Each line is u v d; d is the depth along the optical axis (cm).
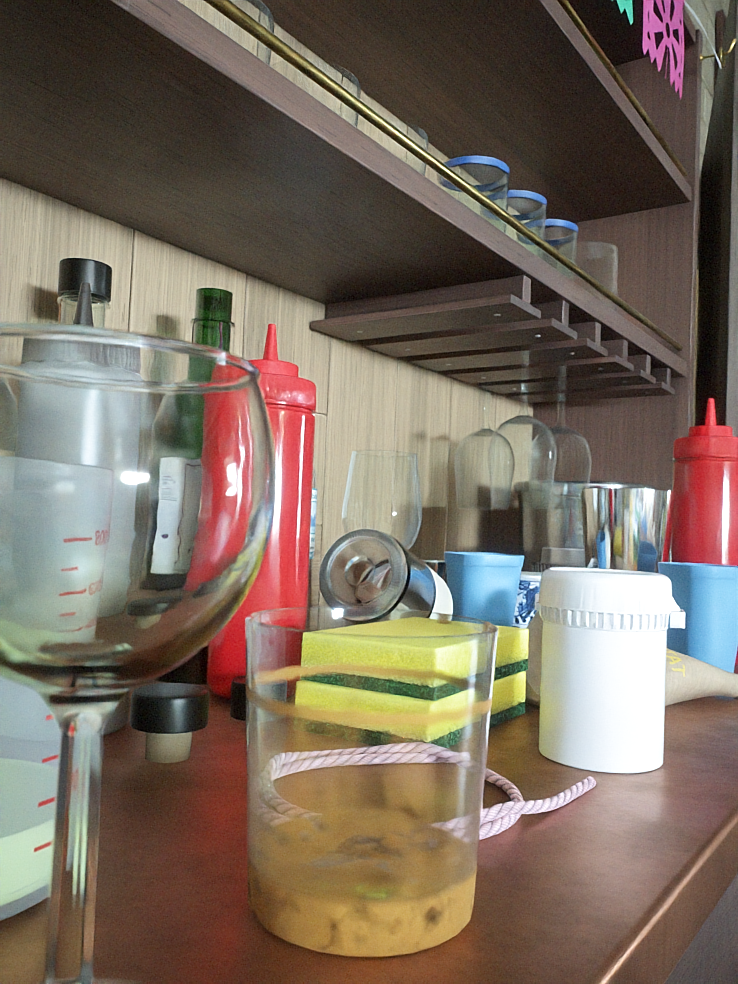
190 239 71.0
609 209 127.1
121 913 25.4
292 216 64.6
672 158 118.0
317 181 57.8
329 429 91.2
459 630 54.1
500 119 100.8
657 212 125.9
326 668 48.6
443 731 45.8
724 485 78.1
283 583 55.4
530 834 33.5
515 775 41.6
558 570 45.1
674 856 31.9
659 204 124.4
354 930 25.0
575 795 37.9
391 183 57.7
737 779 42.5
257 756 43.0
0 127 51.7
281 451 55.4
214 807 35.1
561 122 100.9
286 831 32.5
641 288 126.6
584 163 111.7
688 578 69.3
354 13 81.1
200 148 53.4
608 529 76.7
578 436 130.9
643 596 42.9
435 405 109.8
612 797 38.7
